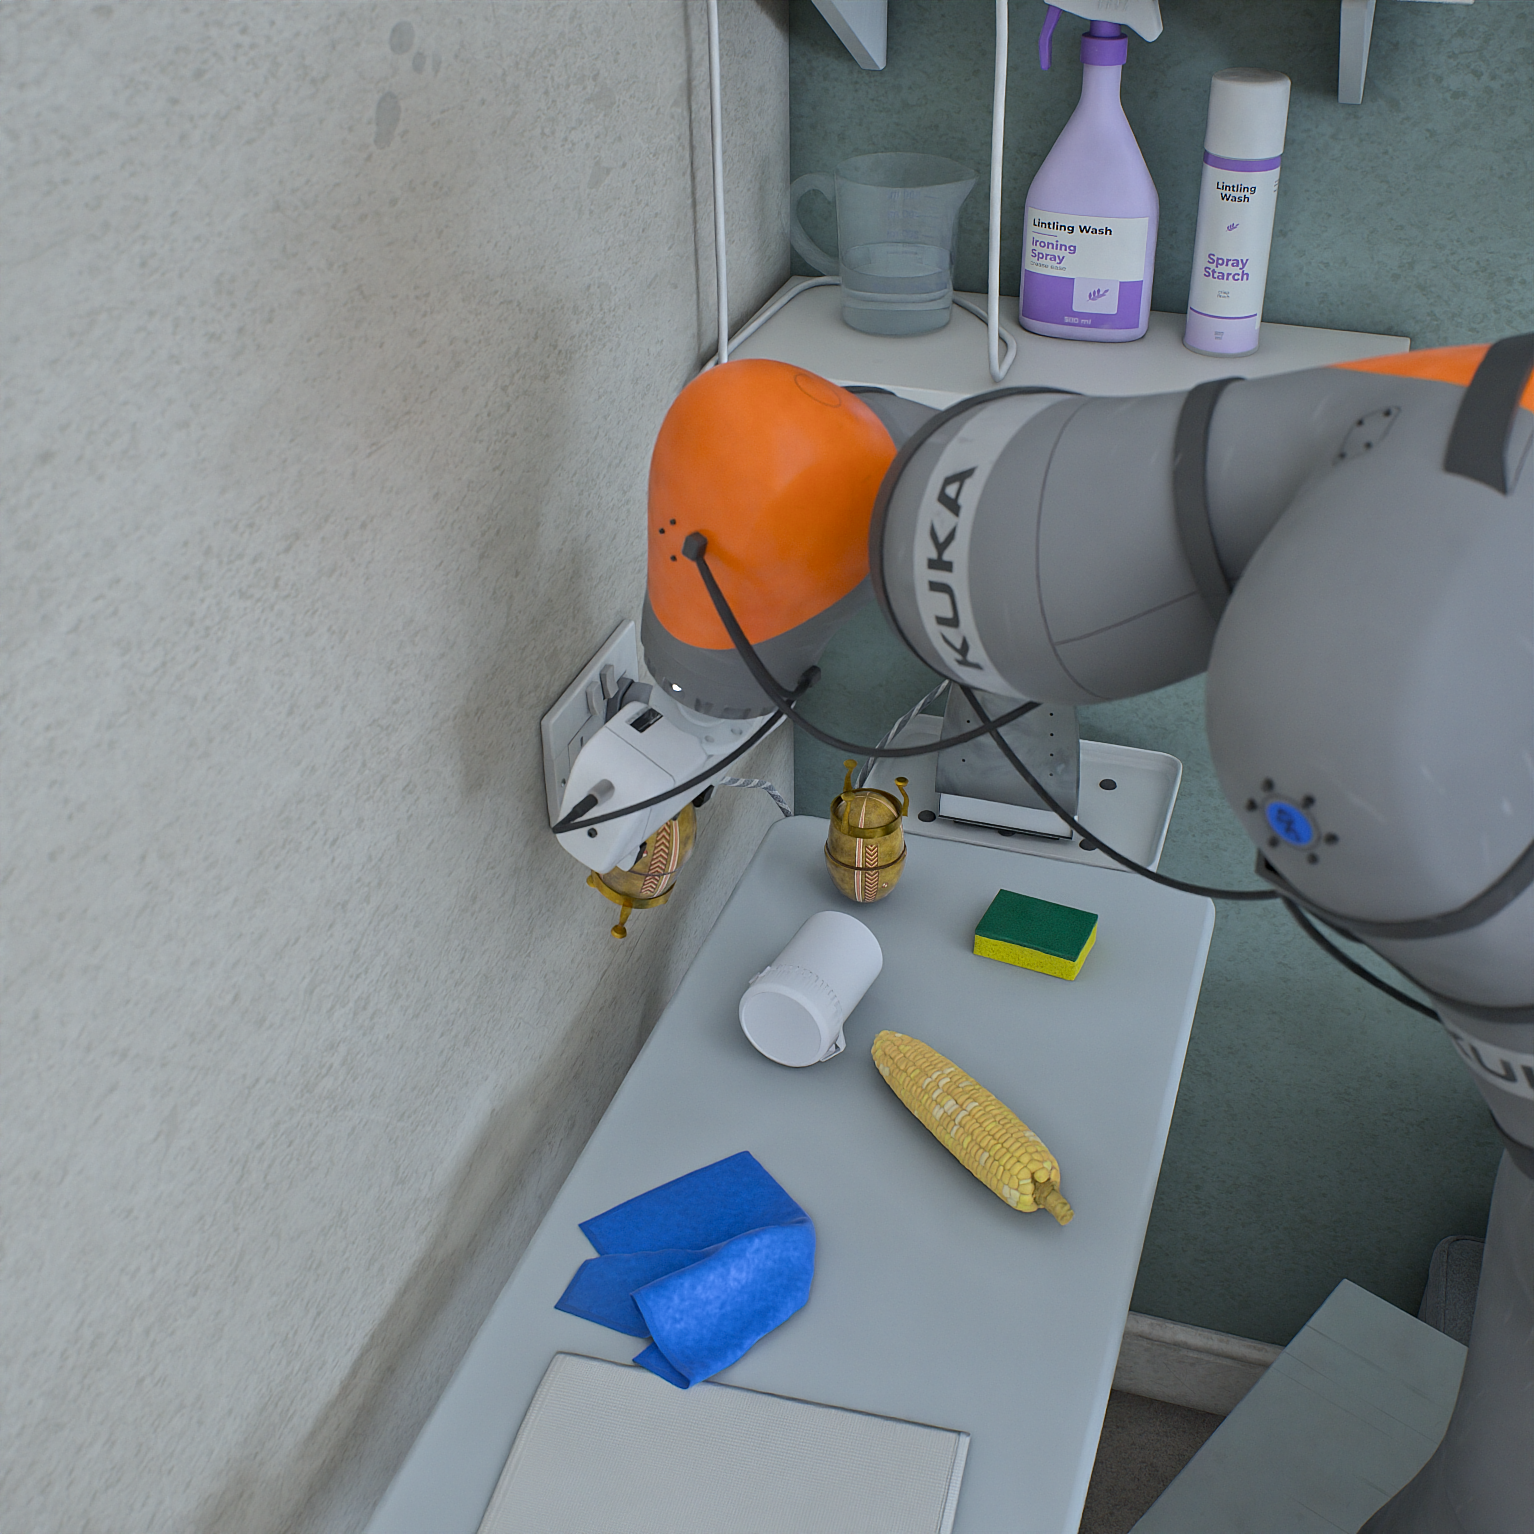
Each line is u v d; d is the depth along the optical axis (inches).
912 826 62.78
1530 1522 37.53
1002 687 32.19
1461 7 50.88
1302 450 27.81
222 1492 38.34
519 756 46.92
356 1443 44.25
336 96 33.87
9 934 28.98
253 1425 39.18
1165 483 29.07
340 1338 42.53
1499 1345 38.41
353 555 37.33
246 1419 38.85
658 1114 49.90
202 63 29.92
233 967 35.54
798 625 38.04
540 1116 52.44
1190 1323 81.28
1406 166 53.58
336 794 38.29
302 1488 41.86
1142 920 56.60
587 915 53.40
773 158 57.97
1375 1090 71.41
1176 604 29.70
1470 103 52.11
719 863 64.95
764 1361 43.00
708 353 55.28
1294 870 26.11
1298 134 54.09
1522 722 24.04
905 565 31.89
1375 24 51.84
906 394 53.09
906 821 63.03
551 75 42.16
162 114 29.18
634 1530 39.10
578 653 49.51
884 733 70.05
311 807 37.40
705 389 36.15
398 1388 46.09
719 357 53.90
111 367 29.08
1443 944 26.18
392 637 39.48
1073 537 29.56
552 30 41.81
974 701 39.78
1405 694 23.63
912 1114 49.76
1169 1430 82.28
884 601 32.94
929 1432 41.11
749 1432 41.17
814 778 72.22
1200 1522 46.32
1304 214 55.24
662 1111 50.00
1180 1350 81.61
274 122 32.14
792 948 51.75
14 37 25.73
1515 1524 37.77
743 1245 44.21
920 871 58.87
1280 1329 79.73
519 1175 51.63
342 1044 40.33
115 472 29.63
